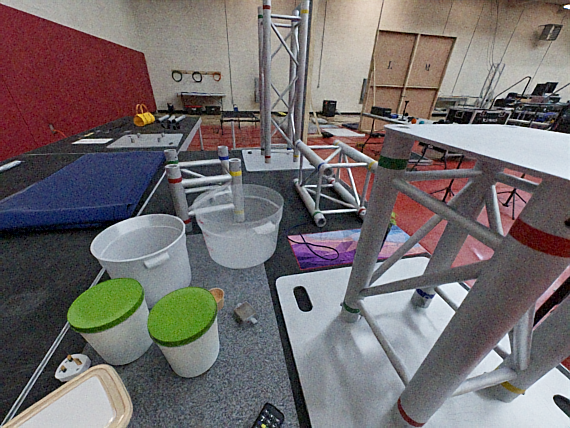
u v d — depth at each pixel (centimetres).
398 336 59.9
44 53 350.0
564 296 101.6
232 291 71.9
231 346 57.0
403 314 65.8
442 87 1107.8
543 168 20.4
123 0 679.8
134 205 111.1
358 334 60.0
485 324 26.3
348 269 81.1
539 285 22.0
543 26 1066.7
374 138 603.5
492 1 964.4
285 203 126.1
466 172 46.2
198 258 84.6
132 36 724.3
